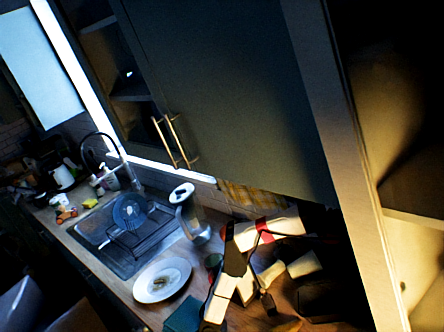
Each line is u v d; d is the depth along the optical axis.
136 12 0.917
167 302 1.540
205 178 1.891
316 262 1.359
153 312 1.518
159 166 2.245
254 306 1.362
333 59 0.499
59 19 1.287
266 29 0.648
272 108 0.741
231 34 0.717
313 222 0.984
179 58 0.885
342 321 1.186
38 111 2.547
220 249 1.717
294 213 1.012
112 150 2.841
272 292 1.389
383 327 0.730
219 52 0.770
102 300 2.582
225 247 1.034
